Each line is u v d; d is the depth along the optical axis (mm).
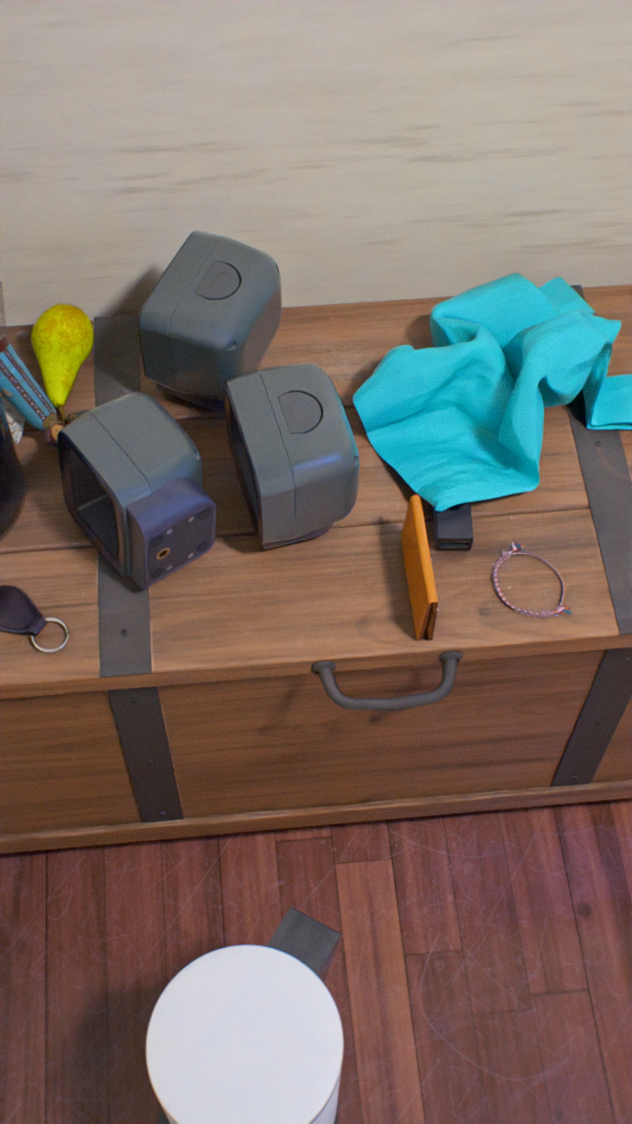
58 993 1485
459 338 1284
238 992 1212
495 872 1557
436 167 1308
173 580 1217
